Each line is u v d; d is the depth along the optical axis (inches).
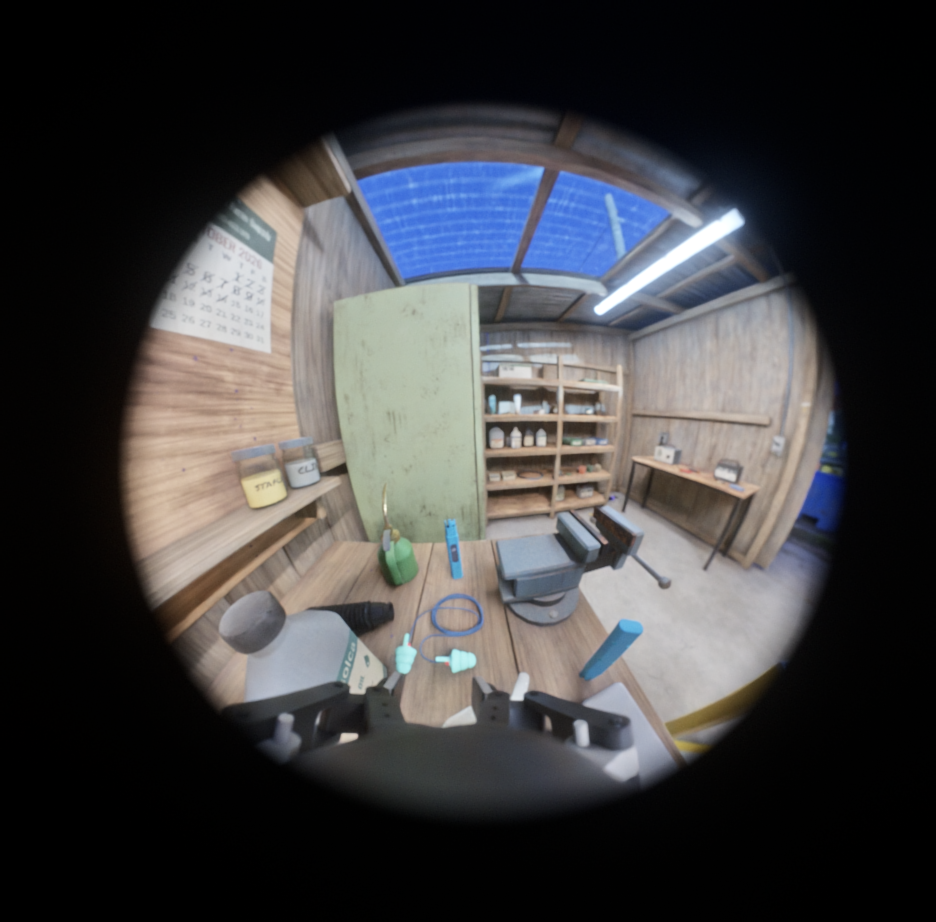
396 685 2.32
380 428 17.90
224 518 5.52
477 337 16.42
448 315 15.42
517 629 8.90
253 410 8.01
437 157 8.29
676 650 19.42
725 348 33.05
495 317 66.86
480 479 20.60
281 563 9.60
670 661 18.06
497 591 11.93
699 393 47.14
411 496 20.32
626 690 4.18
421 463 19.38
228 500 6.17
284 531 10.24
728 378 34.81
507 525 76.79
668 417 63.72
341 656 3.71
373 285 22.71
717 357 36.79
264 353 8.13
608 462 95.86
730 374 33.79
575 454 92.25
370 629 8.34
